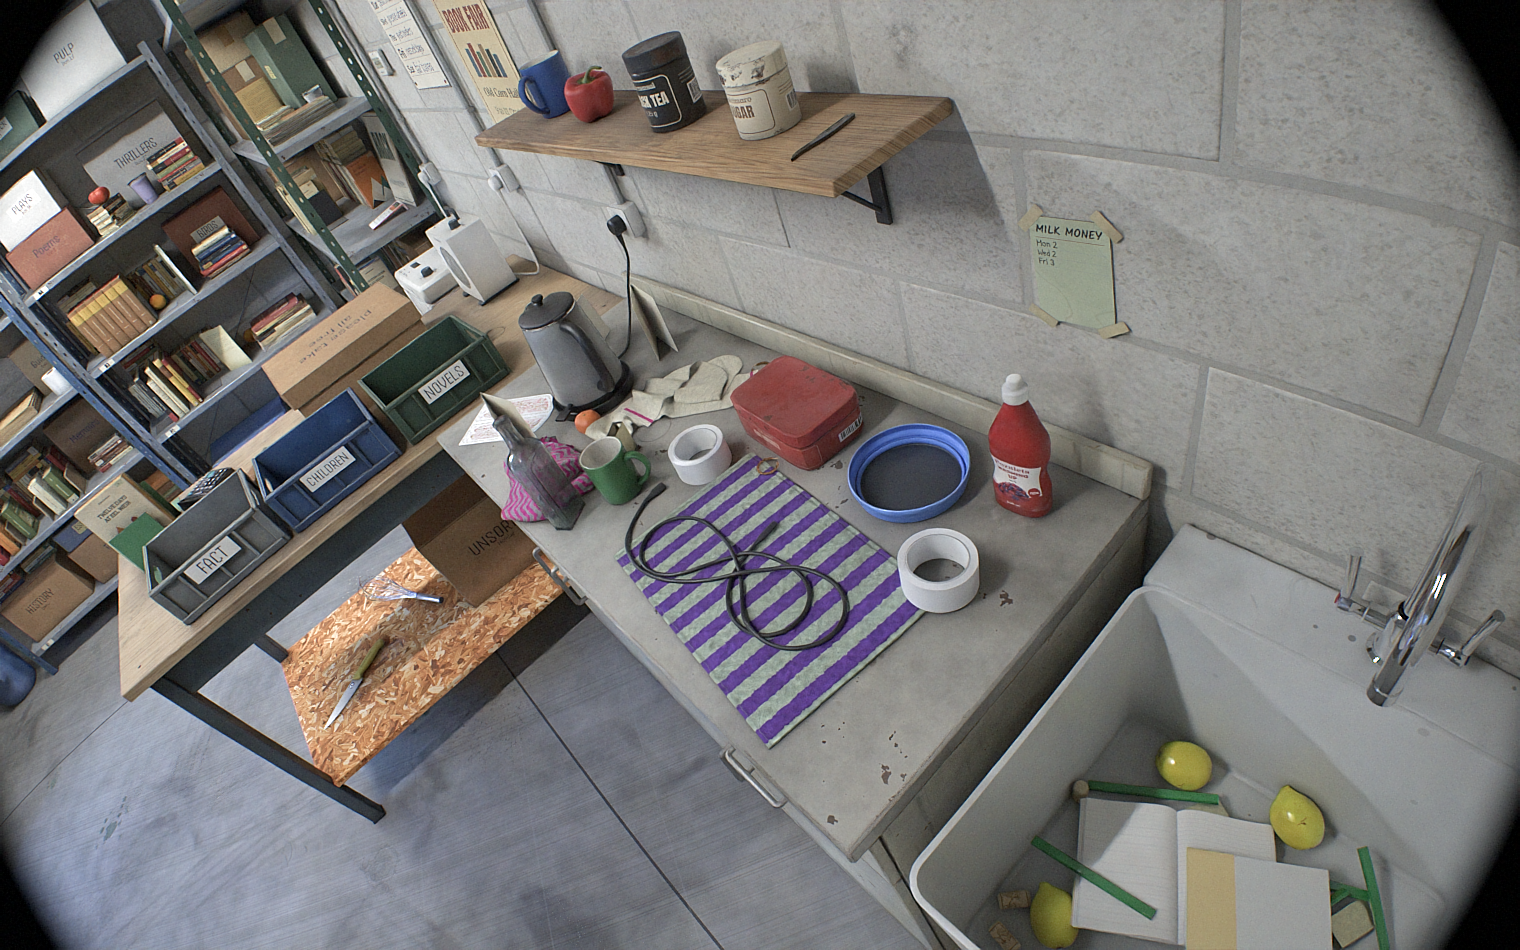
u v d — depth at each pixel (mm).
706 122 970
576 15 1205
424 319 2236
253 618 1597
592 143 1075
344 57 2248
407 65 1974
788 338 1353
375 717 2019
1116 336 835
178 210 3214
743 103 830
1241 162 593
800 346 1339
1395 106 466
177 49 2931
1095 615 983
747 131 857
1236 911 807
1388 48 442
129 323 2939
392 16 1807
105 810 2407
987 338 1004
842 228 1080
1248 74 539
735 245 1341
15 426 2772
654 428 1382
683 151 916
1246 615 821
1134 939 879
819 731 859
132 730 2677
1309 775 856
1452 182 465
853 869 1227
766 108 829
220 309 3509
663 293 1647
